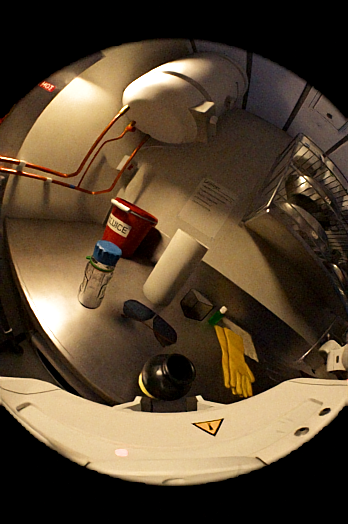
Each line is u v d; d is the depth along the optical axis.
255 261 0.595
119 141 0.454
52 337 0.133
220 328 0.477
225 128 0.506
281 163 0.465
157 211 0.681
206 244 0.645
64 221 0.479
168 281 0.387
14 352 0.297
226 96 0.211
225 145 0.533
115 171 0.586
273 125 0.404
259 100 0.275
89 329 0.204
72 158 0.333
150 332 0.295
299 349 0.545
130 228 0.481
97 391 0.120
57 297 0.206
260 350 0.473
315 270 0.318
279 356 0.496
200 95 0.187
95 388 0.119
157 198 0.671
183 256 0.366
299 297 0.543
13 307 0.343
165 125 0.319
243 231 0.592
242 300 0.622
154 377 0.143
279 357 0.481
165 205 0.667
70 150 0.298
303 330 0.544
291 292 0.556
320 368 0.448
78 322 0.200
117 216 0.462
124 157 0.554
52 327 0.151
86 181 0.478
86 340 0.181
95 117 0.259
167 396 0.127
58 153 0.264
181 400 0.162
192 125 0.293
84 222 0.614
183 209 0.646
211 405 0.059
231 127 0.494
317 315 0.507
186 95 0.180
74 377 0.217
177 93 0.174
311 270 0.351
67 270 0.287
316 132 0.195
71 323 0.187
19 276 0.152
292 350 0.562
